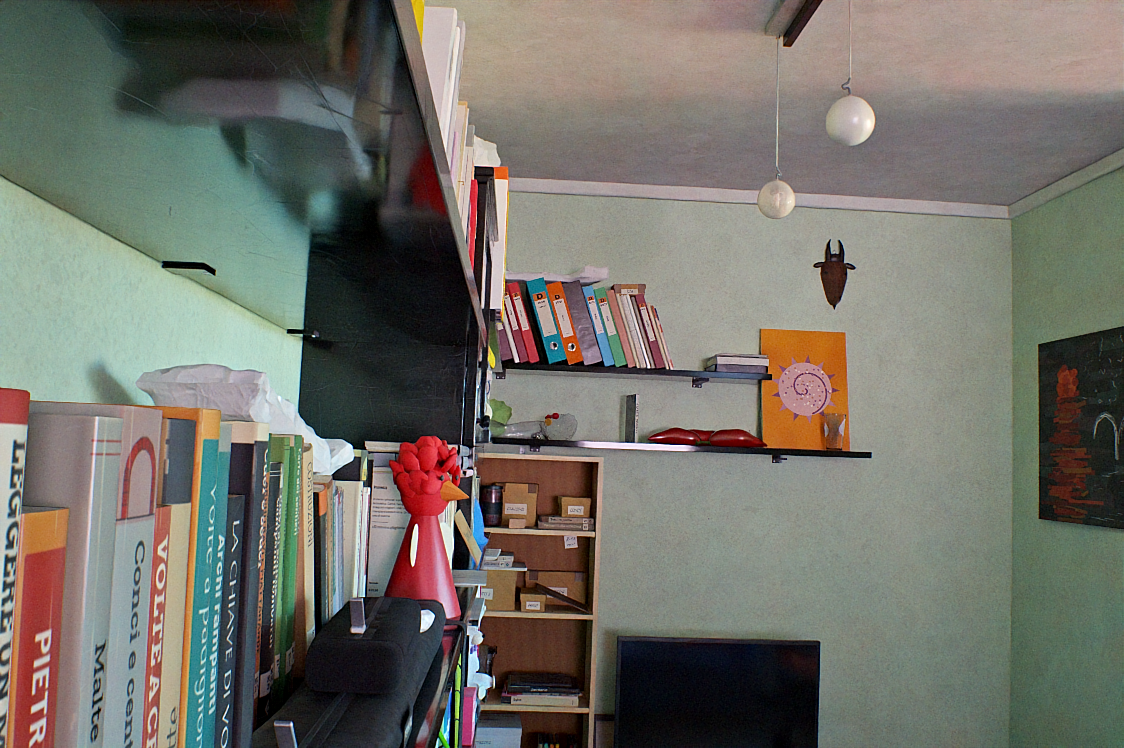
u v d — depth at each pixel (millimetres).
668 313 4060
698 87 2993
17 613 240
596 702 3904
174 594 349
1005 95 2929
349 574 1203
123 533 294
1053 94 2898
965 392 4089
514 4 2481
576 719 3875
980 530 4039
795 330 4054
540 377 4011
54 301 776
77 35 434
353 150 596
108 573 282
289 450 839
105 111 537
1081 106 2980
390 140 574
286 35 429
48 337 768
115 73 479
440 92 1026
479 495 3787
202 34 430
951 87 2891
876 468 4042
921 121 3193
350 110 525
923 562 4016
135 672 306
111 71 477
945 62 2713
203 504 378
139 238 881
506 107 3238
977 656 3991
